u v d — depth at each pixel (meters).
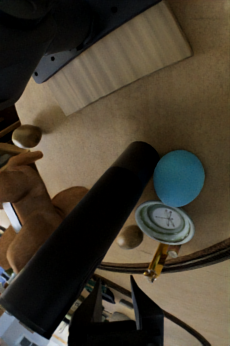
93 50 0.214
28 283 0.133
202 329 0.577
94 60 0.221
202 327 0.566
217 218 0.288
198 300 0.461
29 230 0.245
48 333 0.122
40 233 0.252
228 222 0.282
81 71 0.237
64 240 0.162
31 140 0.331
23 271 0.144
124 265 0.504
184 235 0.319
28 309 0.120
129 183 0.220
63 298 0.137
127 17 0.167
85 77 0.240
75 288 0.147
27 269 0.144
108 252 0.510
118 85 0.227
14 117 2.119
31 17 0.099
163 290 0.507
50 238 0.169
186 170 0.211
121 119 0.269
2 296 0.127
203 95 0.203
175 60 0.183
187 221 0.303
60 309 0.133
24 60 0.112
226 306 0.423
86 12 0.168
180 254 0.379
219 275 0.364
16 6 0.097
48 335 0.122
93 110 0.281
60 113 0.313
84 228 0.172
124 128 0.275
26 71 0.126
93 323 0.161
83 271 0.155
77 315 0.173
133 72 0.210
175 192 0.219
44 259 0.149
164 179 0.222
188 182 0.212
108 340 0.147
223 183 0.251
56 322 0.129
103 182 0.216
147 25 0.173
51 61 0.235
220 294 0.402
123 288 0.619
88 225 0.175
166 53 0.183
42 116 0.335
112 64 0.215
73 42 0.180
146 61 0.196
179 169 0.212
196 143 0.239
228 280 0.360
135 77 0.212
